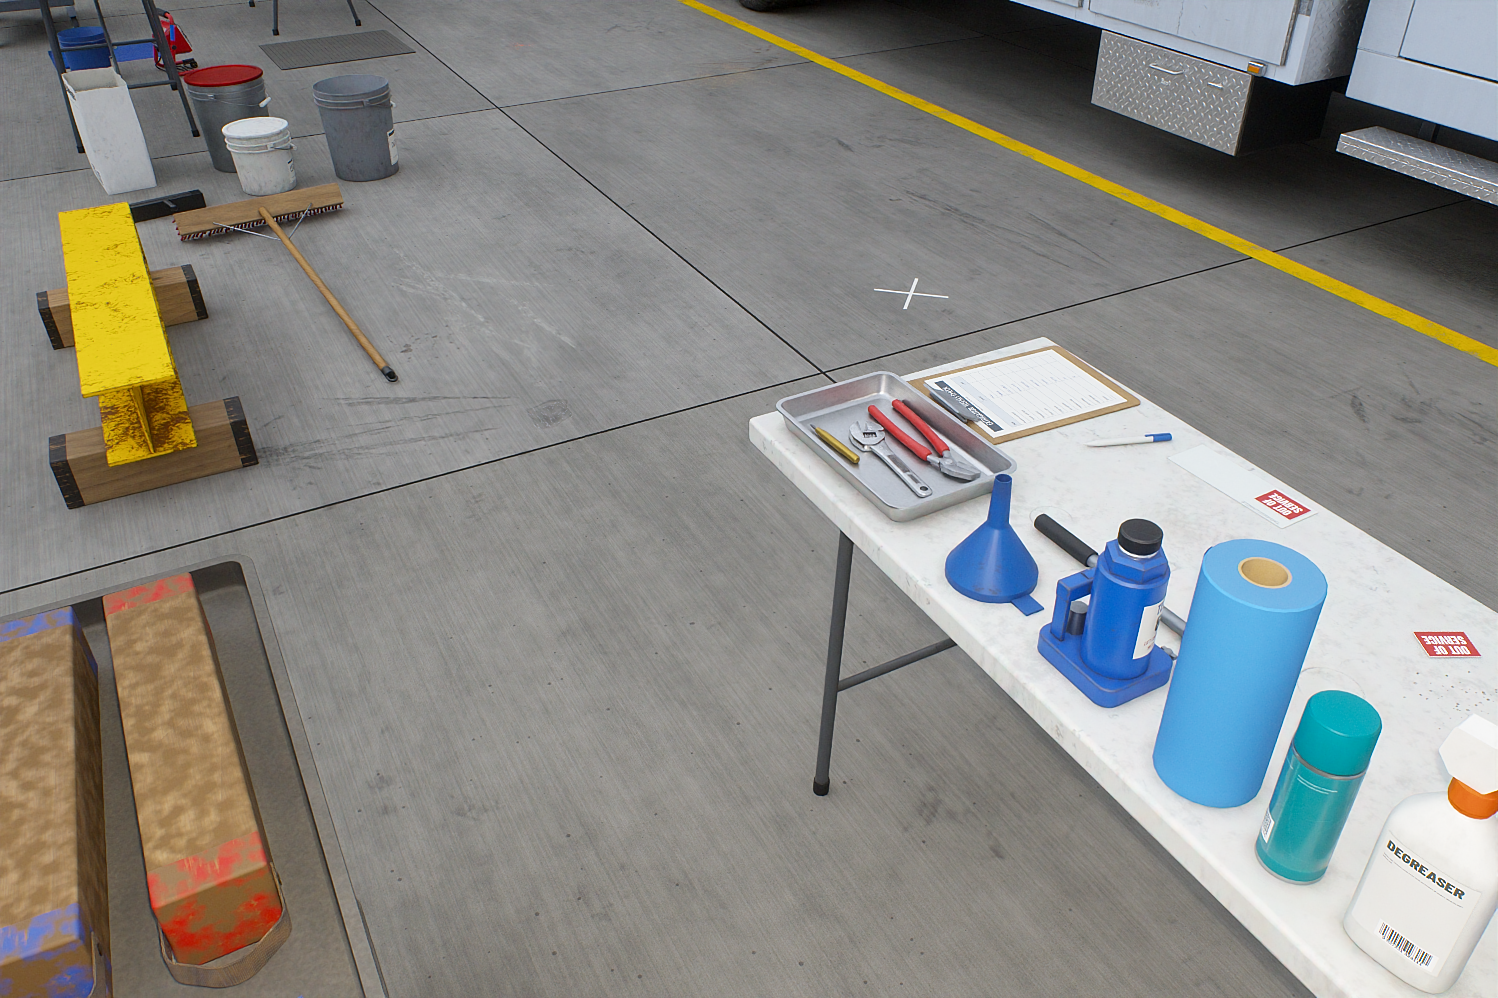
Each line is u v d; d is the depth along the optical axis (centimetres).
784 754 227.3
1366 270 415.0
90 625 136.2
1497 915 110.8
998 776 222.5
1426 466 310.5
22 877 97.0
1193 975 188.0
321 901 105.5
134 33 710.4
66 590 269.7
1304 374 352.4
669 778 222.4
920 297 397.9
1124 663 131.8
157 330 302.5
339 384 349.4
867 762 225.6
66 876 97.1
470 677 245.4
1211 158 514.4
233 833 100.7
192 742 109.4
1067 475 173.0
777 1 739.7
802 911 198.1
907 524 163.0
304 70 639.5
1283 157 515.2
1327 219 455.0
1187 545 158.8
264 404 339.8
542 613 262.4
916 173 499.9
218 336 375.8
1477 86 378.2
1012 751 227.8
